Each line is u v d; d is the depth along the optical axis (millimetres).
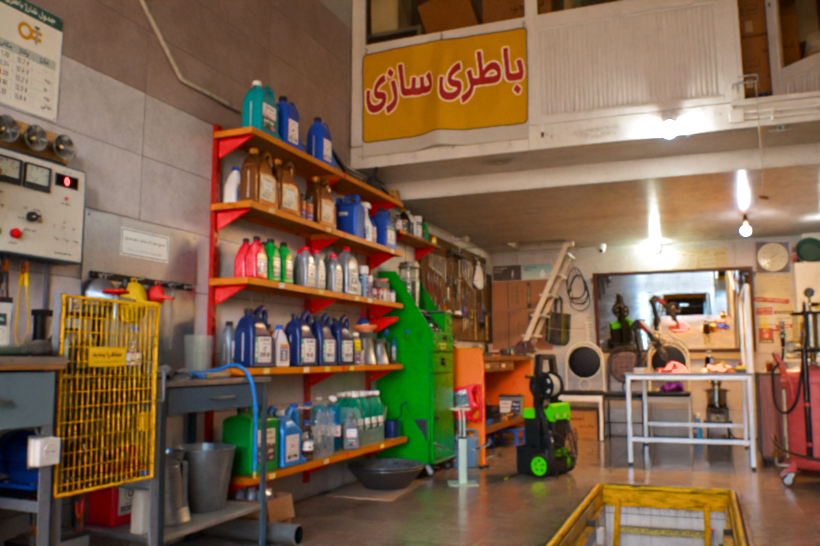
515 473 5298
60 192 2652
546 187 5227
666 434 7576
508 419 6755
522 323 8274
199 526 2792
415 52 5027
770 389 5629
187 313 3426
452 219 6433
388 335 5389
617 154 4877
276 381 4134
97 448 2365
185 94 3502
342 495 4439
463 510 4019
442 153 4896
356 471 4582
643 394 6999
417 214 6204
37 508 2098
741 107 4213
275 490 4065
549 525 3641
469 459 5600
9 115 2480
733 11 4287
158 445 2505
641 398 7191
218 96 3749
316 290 4085
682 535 4265
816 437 4541
